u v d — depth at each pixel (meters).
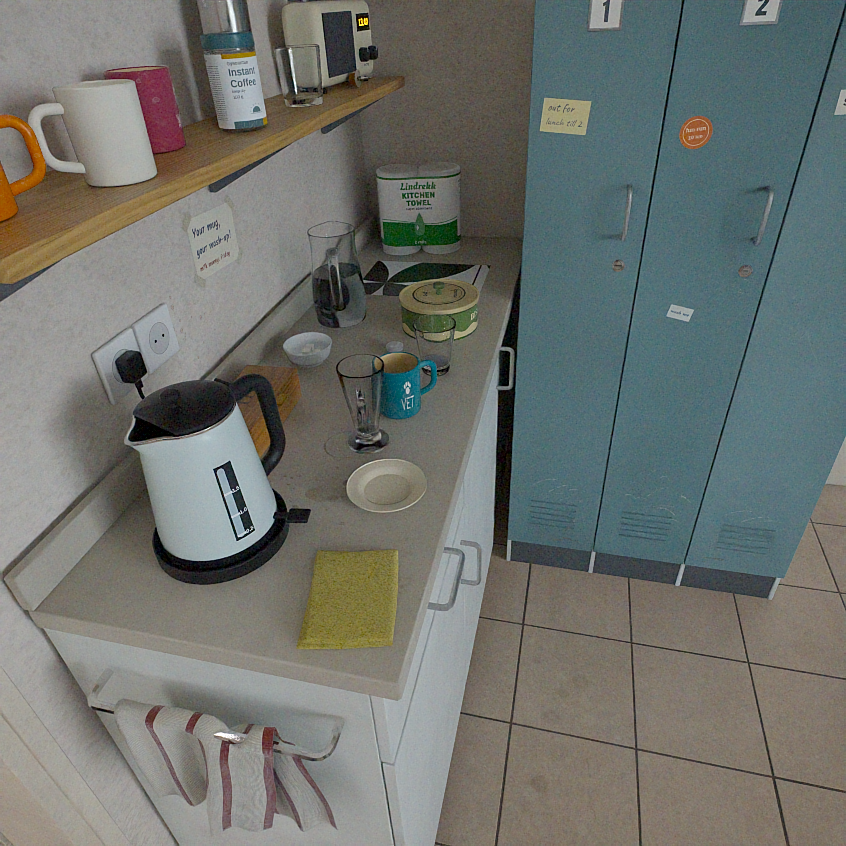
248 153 0.820
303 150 1.427
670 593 1.839
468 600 1.392
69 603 0.769
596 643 1.711
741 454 1.531
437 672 1.045
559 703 1.572
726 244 1.264
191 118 1.013
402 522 0.861
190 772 0.805
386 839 0.911
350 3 1.272
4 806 0.881
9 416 0.733
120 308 0.896
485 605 1.834
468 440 1.014
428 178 1.627
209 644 0.711
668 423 1.530
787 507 1.587
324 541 0.838
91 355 0.850
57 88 0.612
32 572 0.751
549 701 1.578
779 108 1.114
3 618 0.752
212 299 1.124
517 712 1.557
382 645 0.694
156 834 1.118
